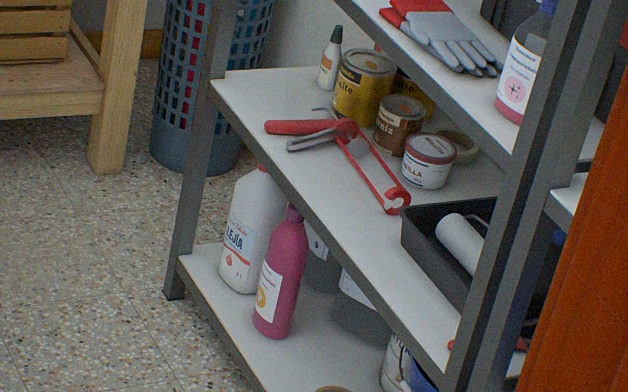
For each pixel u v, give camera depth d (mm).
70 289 3265
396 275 2553
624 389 374
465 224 2616
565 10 2010
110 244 3436
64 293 3249
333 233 2627
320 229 2663
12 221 3439
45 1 3477
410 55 2359
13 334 3101
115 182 3661
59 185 3602
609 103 2257
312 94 3049
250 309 3125
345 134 2880
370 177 2813
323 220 2655
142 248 3447
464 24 2489
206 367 3130
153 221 3549
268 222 3077
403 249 2625
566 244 416
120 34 3477
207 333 3227
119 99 3575
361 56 2960
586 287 402
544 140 2107
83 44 3732
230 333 3043
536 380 425
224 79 3030
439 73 2316
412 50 2367
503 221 2173
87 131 3838
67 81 3526
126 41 3494
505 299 2186
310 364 3008
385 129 2866
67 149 3746
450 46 2345
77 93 3541
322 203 2702
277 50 3760
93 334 3150
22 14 3470
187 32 3552
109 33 3501
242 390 3089
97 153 3641
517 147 2128
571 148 2049
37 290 3240
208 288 3158
